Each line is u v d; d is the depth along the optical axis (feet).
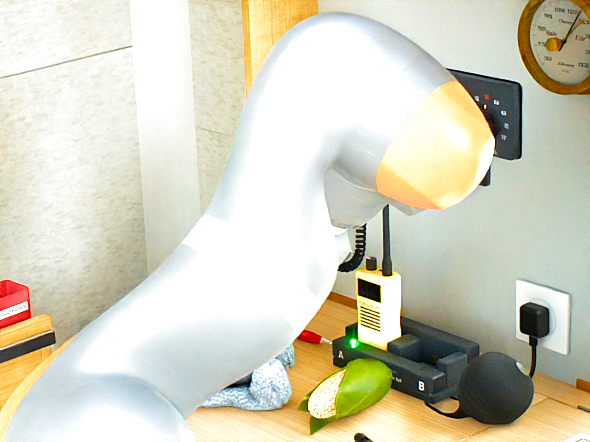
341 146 5.065
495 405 6.807
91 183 9.473
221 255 4.921
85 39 9.248
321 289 5.004
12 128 9.056
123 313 5.032
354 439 6.853
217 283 4.896
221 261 4.913
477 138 5.040
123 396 4.852
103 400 4.827
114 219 9.630
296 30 5.134
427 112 4.983
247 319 4.892
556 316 7.195
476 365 6.874
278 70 5.084
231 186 5.035
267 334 4.928
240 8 9.024
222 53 9.230
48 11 9.054
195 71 9.451
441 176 5.021
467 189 5.114
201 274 4.921
